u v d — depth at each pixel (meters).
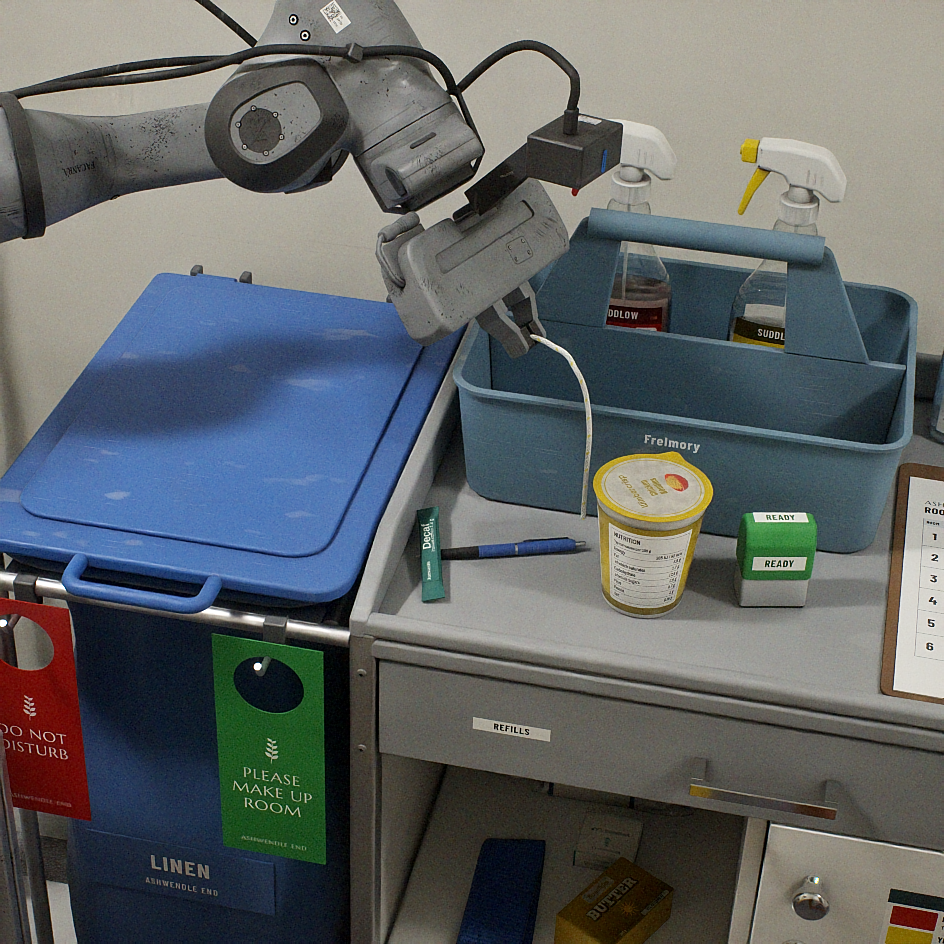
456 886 1.786
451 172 1.418
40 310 2.081
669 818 1.870
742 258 1.868
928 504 1.641
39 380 2.134
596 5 1.759
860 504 1.546
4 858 1.536
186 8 1.848
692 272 1.755
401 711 1.506
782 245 1.566
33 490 1.547
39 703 1.559
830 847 1.489
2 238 1.467
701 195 1.841
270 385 1.694
